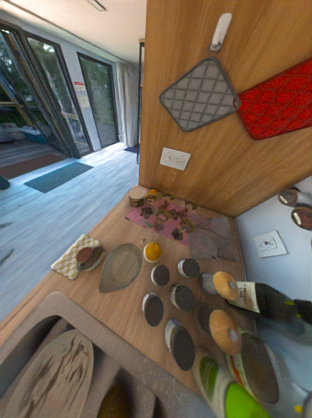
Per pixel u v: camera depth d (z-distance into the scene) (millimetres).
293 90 225
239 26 210
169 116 363
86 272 337
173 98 313
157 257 364
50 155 2176
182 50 258
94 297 299
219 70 247
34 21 1030
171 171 520
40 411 236
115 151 2657
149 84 326
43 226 1087
